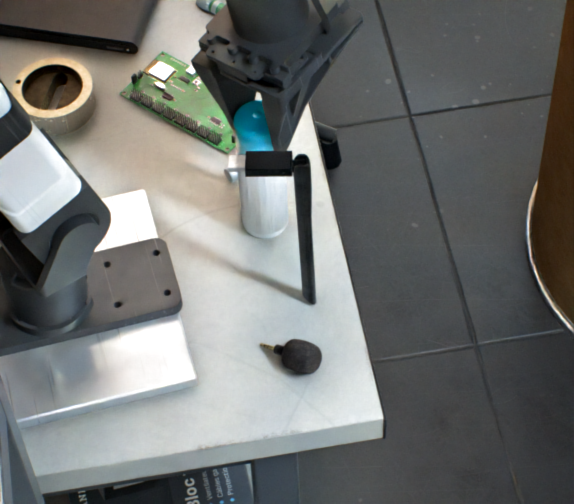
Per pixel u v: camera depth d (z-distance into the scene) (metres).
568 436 2.167
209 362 1.197
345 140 2.494
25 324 1.185
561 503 2.107
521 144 2.478
